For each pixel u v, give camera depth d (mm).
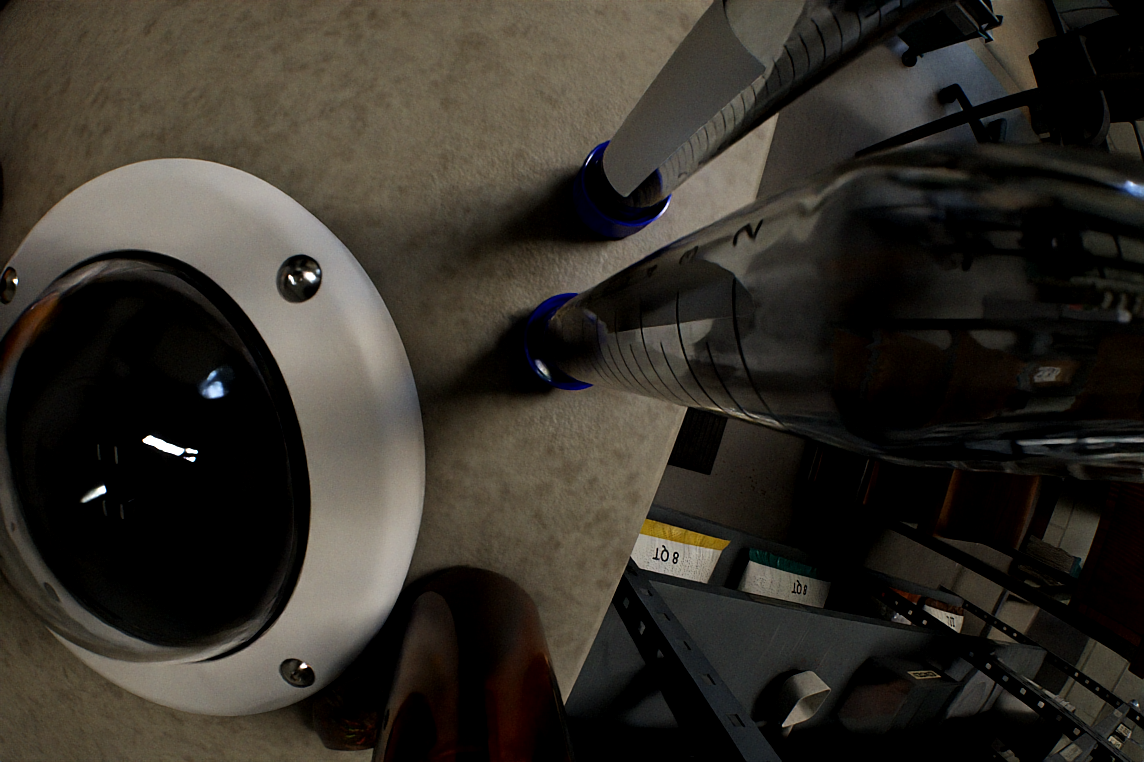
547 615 128
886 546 1322
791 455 1151
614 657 554
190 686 98
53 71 51
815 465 1115
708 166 99
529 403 111
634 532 125
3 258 68
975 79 865
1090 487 1215
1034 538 1448
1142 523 301
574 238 101
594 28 84
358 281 84
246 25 68
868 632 639
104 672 93
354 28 75
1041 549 1394
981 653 654
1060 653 1189
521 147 92
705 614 559
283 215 74
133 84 65
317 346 82
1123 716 505
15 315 63
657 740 618
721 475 1131
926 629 714
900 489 945
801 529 1227
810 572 1049
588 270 103
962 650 713
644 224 90
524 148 92
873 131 911
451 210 94
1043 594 466
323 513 92
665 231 103
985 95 888
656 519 990
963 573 1447
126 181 62
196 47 66
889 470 922
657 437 118
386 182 90
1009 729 816
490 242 98
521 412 111
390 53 79
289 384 83
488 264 100
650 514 984
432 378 105
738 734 273
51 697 110
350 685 116
